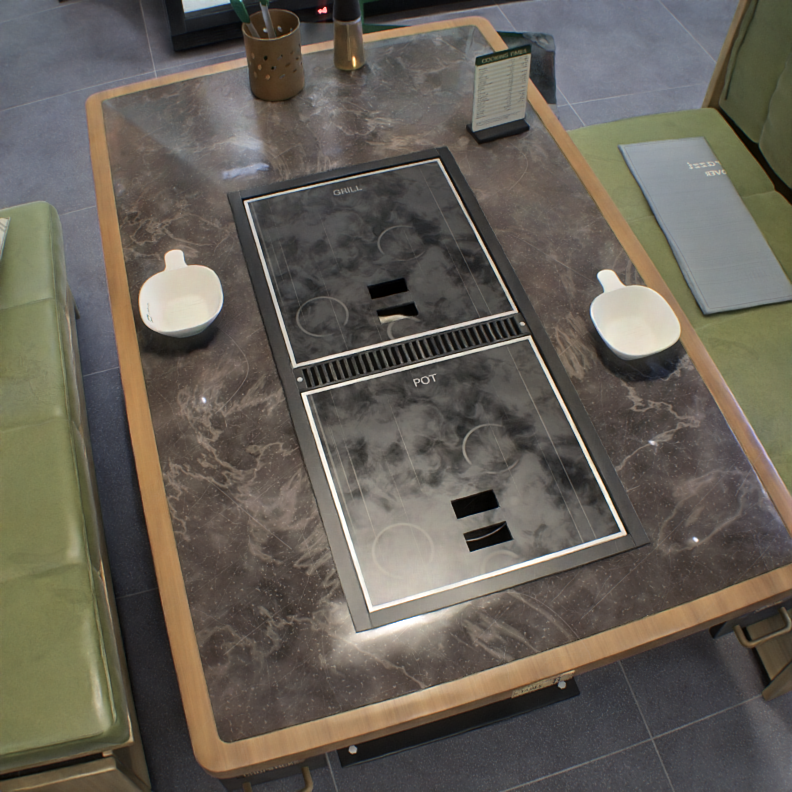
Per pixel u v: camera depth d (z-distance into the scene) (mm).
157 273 1405
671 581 1100
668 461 1197
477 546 1191
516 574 1111
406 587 1110
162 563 1130
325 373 1292
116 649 1470
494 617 1083
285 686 1040
